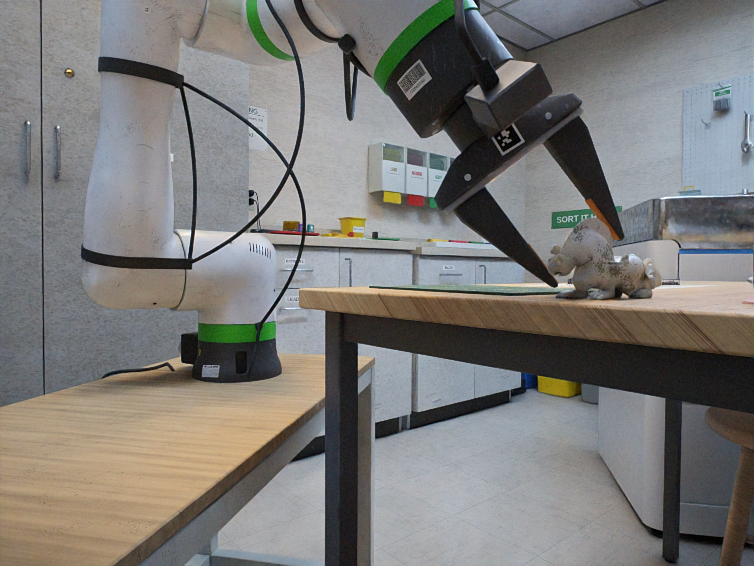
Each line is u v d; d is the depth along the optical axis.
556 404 3.030
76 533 0.360
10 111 1.320
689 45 2.993
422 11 0.396
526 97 0.333
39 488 0.434
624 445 1.754
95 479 0.453
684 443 1.478
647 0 3.096
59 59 1.388
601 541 1.490
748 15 2.772
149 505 0.404
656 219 1.496
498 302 0.419
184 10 0.716
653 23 3.142
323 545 1.462
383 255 2.315
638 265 0.440
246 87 1.740
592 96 3.442
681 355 0.348
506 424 2.630
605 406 2.032
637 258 0.447
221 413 0.665
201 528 0.430
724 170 2.848
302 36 0.700
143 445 0.542
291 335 2.015
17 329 1.340
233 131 1.714
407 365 2.426
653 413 1.507
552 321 0.382
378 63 0.426
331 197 2.706
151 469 0.477
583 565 1.368
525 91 0.331
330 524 0.655
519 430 2.531
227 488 0.470
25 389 1.353
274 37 0.728
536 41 3.659
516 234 0.443
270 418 0.644
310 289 0.635
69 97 1.405
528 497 1.780
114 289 0.751
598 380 0.392
